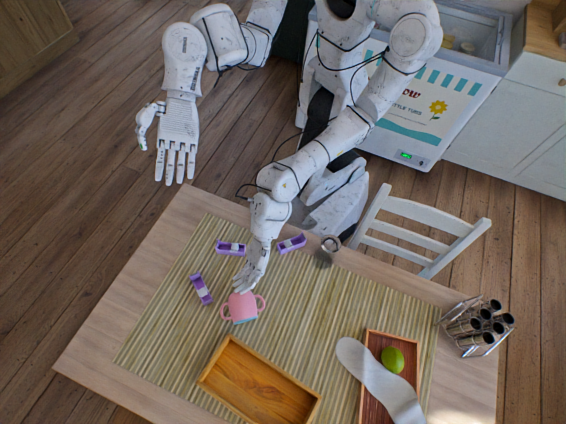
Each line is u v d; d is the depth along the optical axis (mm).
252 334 924
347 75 966
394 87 790
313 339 927
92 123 2284
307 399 841
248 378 857
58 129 2236
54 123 2262
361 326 954
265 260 804
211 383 846
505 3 1768
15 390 1448
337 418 833
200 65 570
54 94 2407
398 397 855
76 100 2389
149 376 855
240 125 2363
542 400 1560
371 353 909
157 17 2997
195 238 1066
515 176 2138
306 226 1584
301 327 942
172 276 996
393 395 856
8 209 1902
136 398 830
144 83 2533
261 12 850
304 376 877
